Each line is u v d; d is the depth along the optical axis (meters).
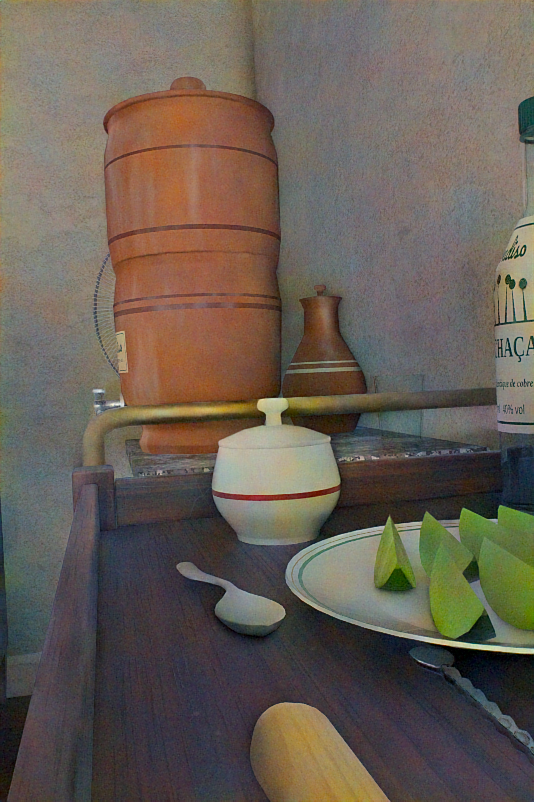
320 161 1.497
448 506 0.548
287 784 0.154
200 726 0.217
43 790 0.124
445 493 0.584
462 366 0.948
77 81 1.937
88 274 1.952
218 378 0.894
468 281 0.921
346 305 1.383
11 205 1.904
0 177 1.897
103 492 0.511
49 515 1.940
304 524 0.442
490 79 0.848
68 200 1.937
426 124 1.015
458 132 0.928
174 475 0.536
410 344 1.104
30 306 1.920
